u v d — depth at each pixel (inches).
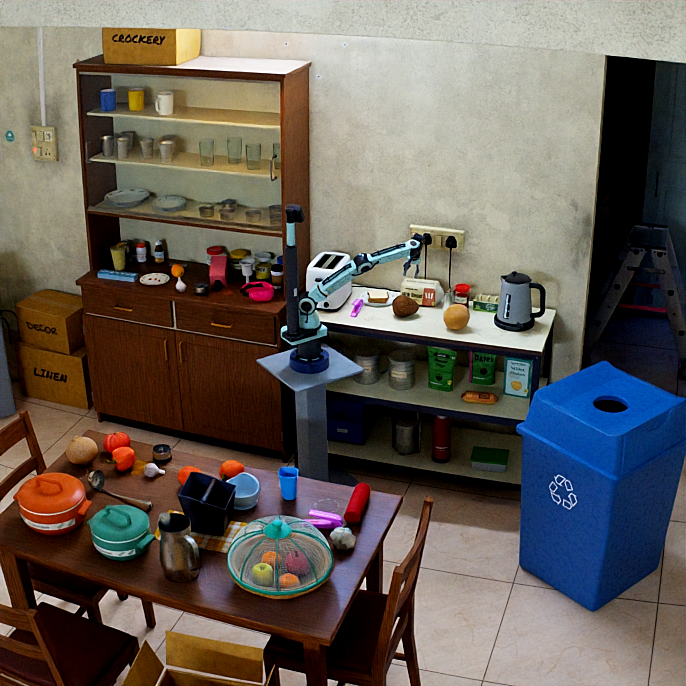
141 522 112.70
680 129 240.11
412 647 127.46
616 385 154.63
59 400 201.82
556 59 166.77
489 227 179.51
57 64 190.03
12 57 192.20
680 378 225.67
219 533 117.89
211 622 142.96
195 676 101.77
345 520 122.48
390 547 164.55
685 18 45.61
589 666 137.45
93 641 111.54
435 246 181.95
